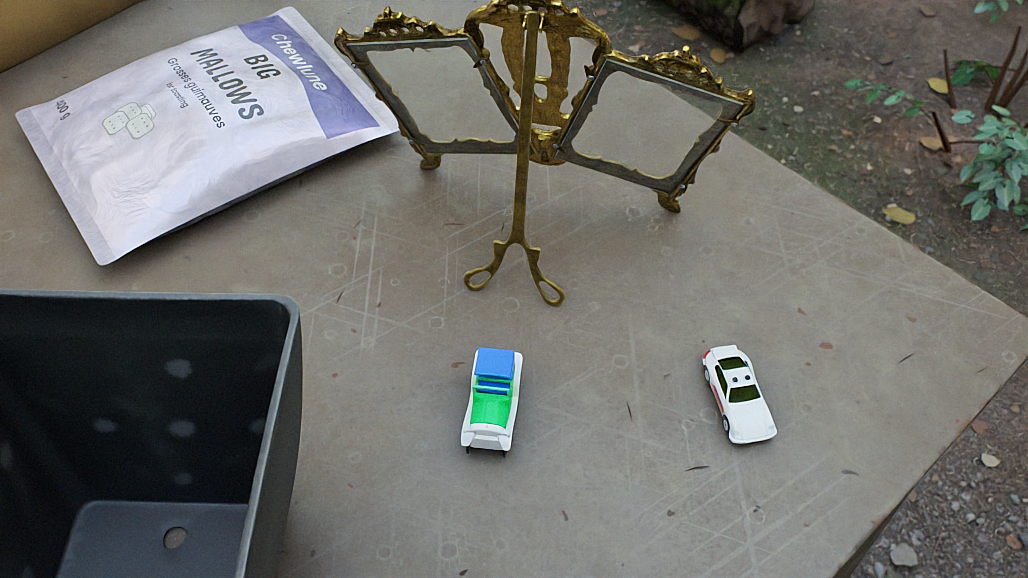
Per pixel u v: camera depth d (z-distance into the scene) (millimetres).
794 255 689
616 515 565
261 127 712
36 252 697
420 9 877
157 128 706
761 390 618
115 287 676
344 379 626
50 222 716
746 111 581
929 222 1990
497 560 548
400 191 732
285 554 551
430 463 587
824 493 572
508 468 584
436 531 559
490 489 576
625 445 594
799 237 699
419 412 610
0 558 500
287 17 839
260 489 396
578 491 574
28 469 530
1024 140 1832
